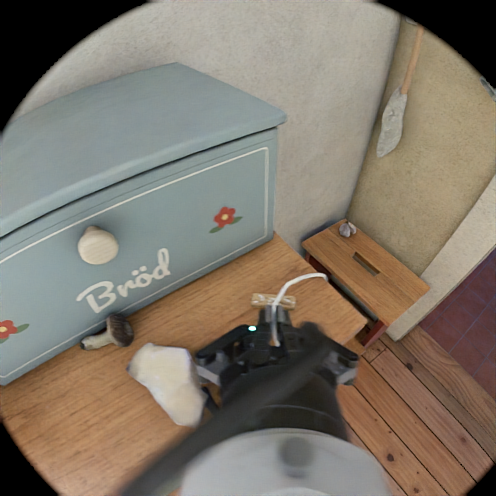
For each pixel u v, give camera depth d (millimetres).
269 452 83
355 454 93
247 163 246
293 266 343
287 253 356
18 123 254
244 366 183
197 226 263
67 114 245
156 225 233
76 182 166
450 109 575
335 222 1078
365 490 79
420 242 855
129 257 238
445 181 685
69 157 187
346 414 1013
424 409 1012
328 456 84
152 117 224
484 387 1048
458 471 857
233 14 359
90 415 235
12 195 161
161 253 259
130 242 228
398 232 914
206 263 312
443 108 588
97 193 182
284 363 62
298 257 352
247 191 271
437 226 774
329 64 531
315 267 1071
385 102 711
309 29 445
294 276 334
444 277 815
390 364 1130
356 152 824
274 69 472
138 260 247
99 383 254
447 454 902
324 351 67
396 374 1103
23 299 195
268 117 220
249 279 331
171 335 287
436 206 745
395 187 835
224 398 145
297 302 311
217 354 196
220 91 260
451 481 838
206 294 318
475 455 884
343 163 824
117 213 201
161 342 282
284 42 441
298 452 74
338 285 1369
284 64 475
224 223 283
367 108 704
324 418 117
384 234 974
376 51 570
